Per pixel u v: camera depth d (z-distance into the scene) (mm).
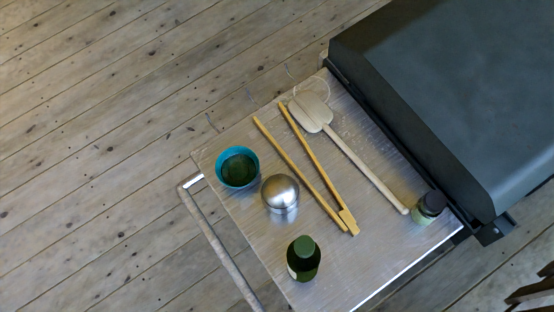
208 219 1804
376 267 882
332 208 926
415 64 890
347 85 1027
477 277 1690
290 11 2146
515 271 1693
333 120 996
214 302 1692
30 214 1837
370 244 898
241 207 934
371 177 932
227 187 950
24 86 2051
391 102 910
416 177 943
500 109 850
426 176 944
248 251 1754
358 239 902
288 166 962
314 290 871
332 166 958
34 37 2145
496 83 869
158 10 2175
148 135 1944
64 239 1796
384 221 913
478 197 830
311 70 2029
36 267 1761
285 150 975
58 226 1816
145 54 2089
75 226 1813
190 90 2014
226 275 1725
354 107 1005
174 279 1726
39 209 1844
